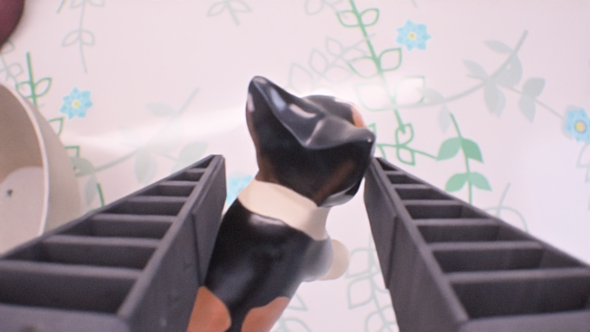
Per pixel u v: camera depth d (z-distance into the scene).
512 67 0.383
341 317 0.347
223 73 0.385
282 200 0.134
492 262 0.086
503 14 0.392
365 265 0.354
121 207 0.105
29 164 0.365
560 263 0.081
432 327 0.073
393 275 0.105
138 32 0.394
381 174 0.127
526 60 0.384
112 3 0.401
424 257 0.081
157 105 0.381
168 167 0.371
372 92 0.380
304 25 0.392
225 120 0.377
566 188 0.362
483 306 0.075
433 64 0.384
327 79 0.382
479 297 0.075
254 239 0.130
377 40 0.389
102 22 0.397
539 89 0.379
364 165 0.111
